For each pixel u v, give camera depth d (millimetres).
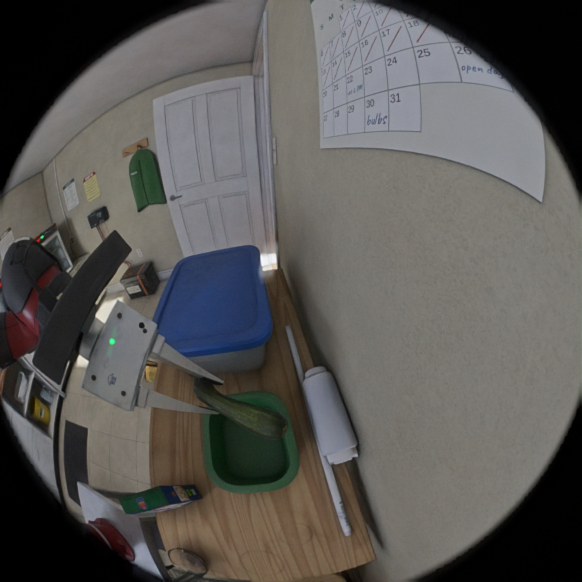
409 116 74
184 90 732
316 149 256
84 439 551
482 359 71
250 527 169
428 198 97
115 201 1277
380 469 191
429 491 84
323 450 273
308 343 625
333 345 370
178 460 267
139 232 1615
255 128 1184
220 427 327
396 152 108
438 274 107
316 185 300
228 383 427
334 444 265
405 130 86
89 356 117
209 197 1520
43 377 512
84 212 1145
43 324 60
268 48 276
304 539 148
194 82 754
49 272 80
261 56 503
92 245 1440
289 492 238
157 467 240
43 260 71
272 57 284
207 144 1182
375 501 188
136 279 1681
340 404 327
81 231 1256
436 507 62
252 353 493
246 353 493
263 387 421
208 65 623
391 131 99
